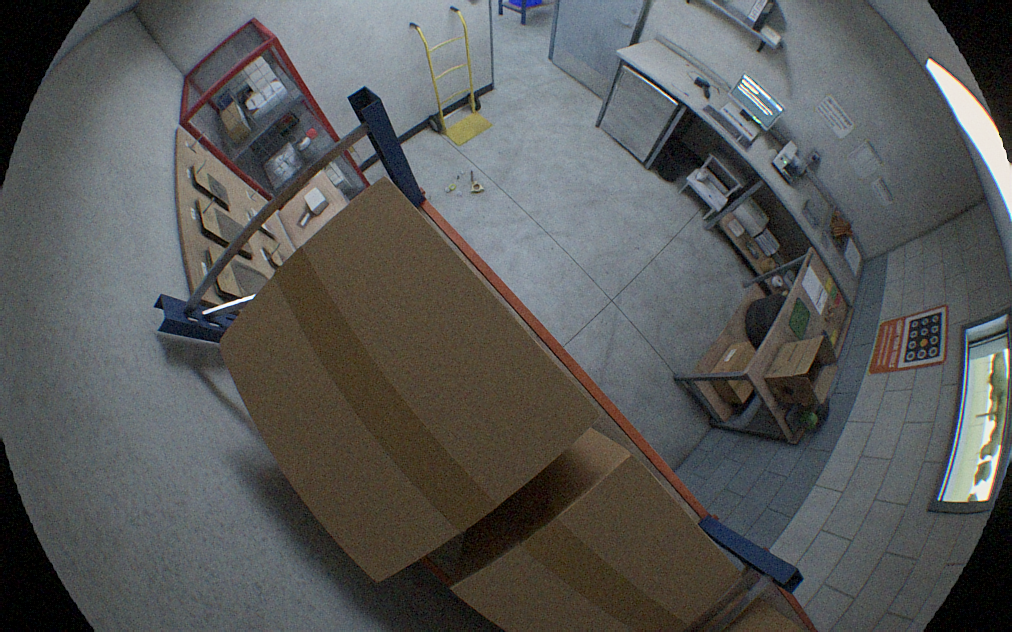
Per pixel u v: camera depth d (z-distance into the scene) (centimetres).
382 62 166.3
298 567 25.5
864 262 140.2
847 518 53.0
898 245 99.5
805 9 58.4
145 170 32.7
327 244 29.5
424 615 34.7
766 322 178.6
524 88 270.7
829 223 140.4
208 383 33.9
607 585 24.4
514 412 26.5
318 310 28.1
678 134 246.5
